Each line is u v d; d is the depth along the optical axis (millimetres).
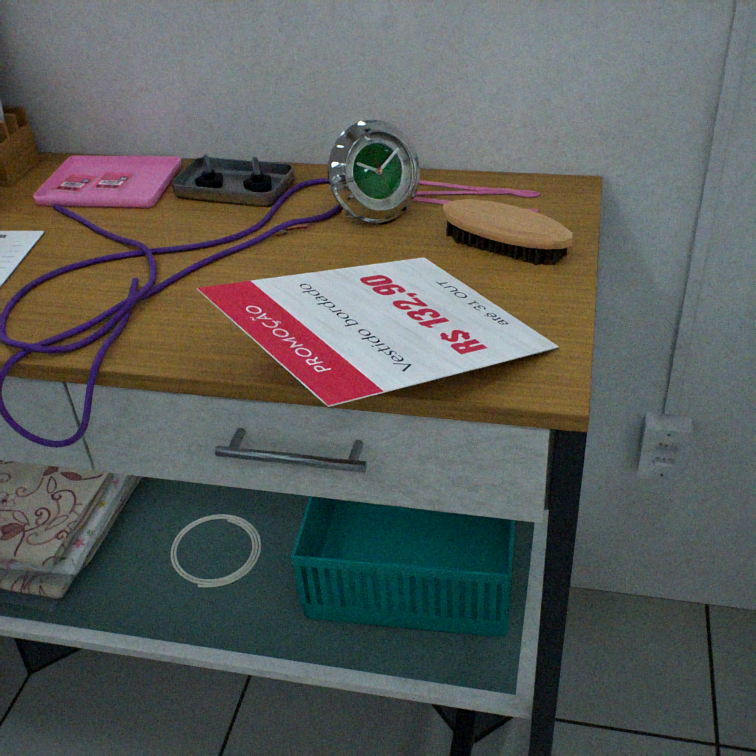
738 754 1470
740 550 1600
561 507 936
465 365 846
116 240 1146
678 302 1321
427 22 1149
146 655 1322
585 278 1026
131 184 1272
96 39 1256
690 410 1436
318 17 1174
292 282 915
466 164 1257
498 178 1234
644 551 1651
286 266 1081
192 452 1004
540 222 1051
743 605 1684
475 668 1265
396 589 1268
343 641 1312
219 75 1252
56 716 1589
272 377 913
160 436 999
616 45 1119
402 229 1137
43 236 1172
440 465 938
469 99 1199
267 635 1327
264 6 1180
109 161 1325
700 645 1633
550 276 1033
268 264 1087
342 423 930
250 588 1397
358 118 1248
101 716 1584
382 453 944
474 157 1248
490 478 934
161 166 1313
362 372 793
